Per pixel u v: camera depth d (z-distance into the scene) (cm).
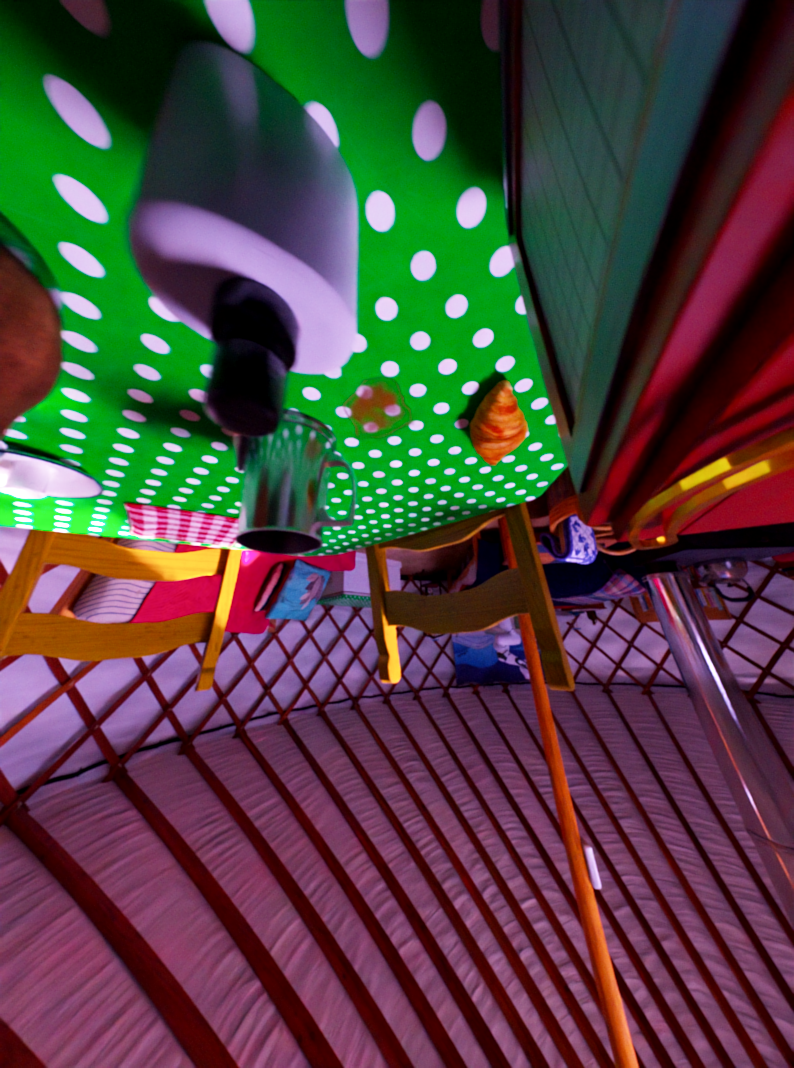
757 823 146.5
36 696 184.4
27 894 150.0
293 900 177.0
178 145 12.5
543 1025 170.9
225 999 139.6
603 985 124.5
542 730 152.0
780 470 6.1
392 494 54.9
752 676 361.2
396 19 14.9
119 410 34.2
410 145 17.7
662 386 5.7
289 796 231.4
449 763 307.5
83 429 36.9
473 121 17.2
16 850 163.0
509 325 26.9
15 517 56.8
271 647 323.3
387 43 15.3
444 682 424.1
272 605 217.9
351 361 29.3
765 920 214.2
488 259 22.4
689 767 298.8
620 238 5.3
